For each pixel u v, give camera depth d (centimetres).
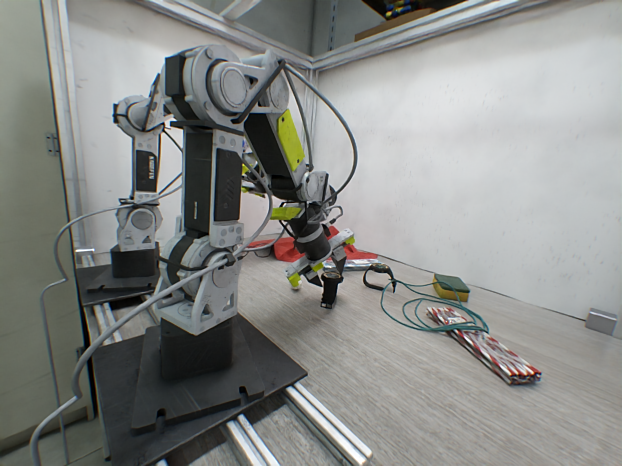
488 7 65.3
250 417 31.3
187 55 26.0
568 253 62.6
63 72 65.1
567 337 53.9
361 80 98.7
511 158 68.9
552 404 36.6
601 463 29.1
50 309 87.8
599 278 59.6
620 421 34.7
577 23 58.0
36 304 85.2
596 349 50.5
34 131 76.9
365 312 57.6
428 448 29.3
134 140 57.2
